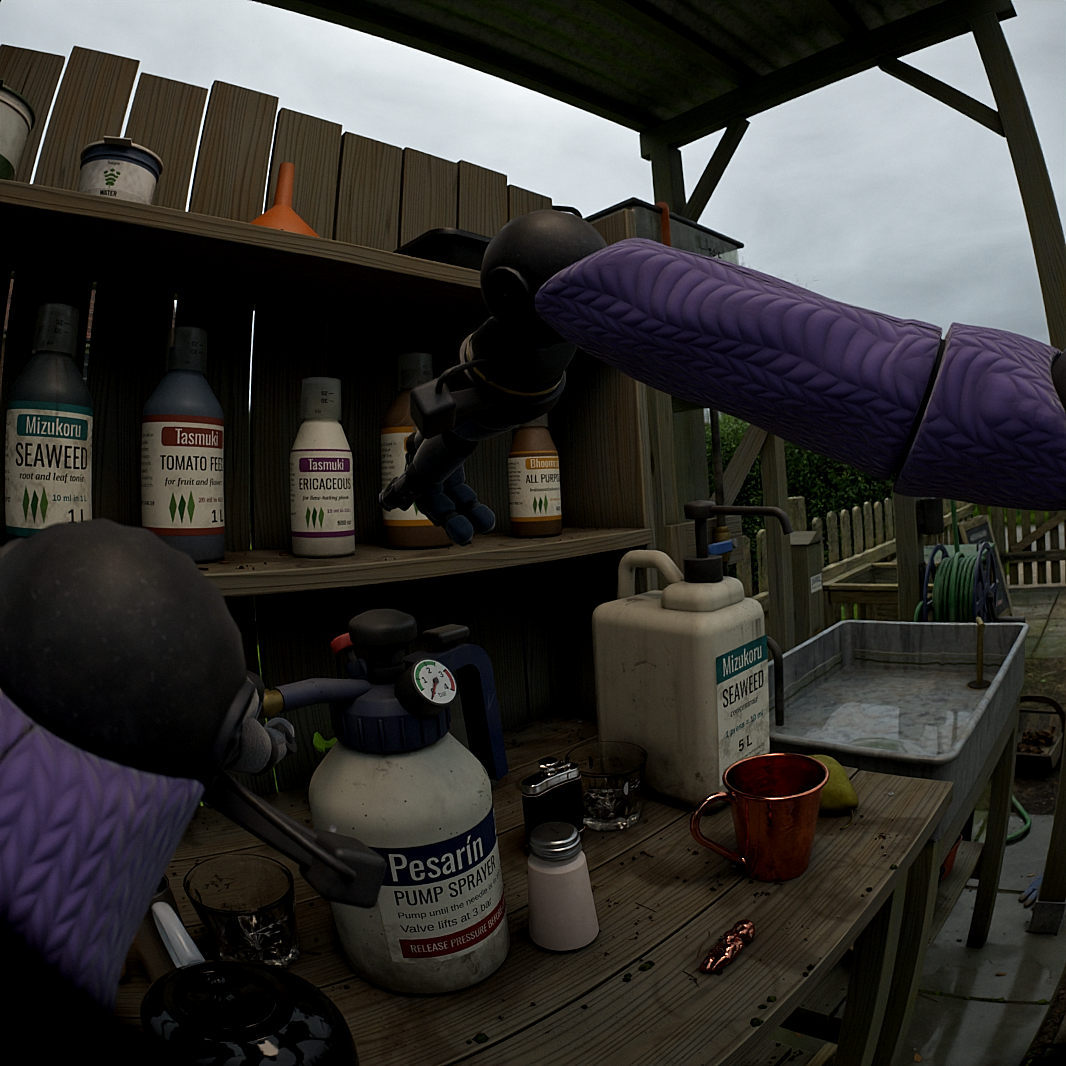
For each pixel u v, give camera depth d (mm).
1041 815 1457
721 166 1884
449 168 985
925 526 1748
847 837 512
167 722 98
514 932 402
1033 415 202
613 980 339
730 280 276
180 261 563
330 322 808
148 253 531
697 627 634
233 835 502
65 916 52
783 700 1095
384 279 682
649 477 923
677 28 1544
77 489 439
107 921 60
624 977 342
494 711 485
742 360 262
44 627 88
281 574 521
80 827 67
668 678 646
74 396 447
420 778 365
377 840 331
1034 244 1226
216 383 682
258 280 645
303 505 619
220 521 563
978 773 778
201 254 553
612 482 951
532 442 849
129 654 97
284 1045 160
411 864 331
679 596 675
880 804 565
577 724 906
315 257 597
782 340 255
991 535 3739
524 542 771
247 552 646
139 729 93
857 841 501
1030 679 2655
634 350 286
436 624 843
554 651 984
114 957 57
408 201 921
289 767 646
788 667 1203
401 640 405
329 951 346
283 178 662
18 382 418
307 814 579
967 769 727
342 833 334
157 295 641
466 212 998
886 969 514
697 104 2047
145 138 640
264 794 613
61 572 98
